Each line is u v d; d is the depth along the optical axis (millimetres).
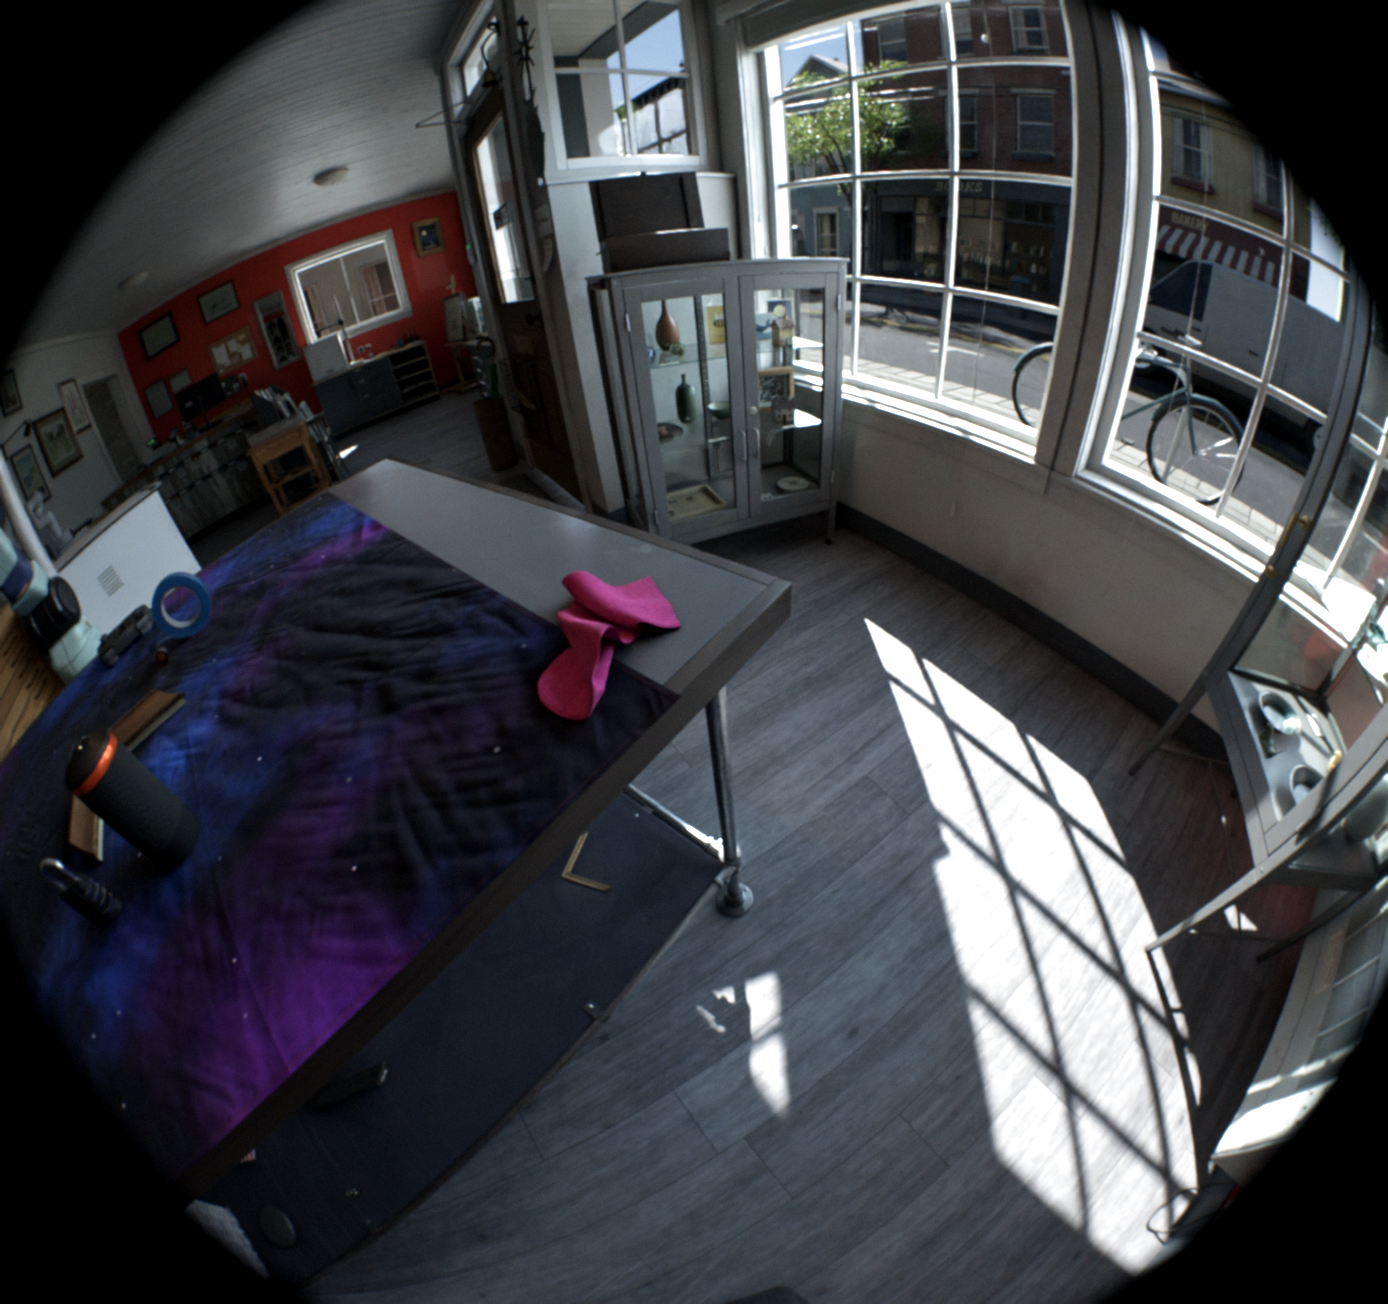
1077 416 1108
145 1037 161
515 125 1205
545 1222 570
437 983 725
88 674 510
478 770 341
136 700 439
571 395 1988
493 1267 479
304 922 252
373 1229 377
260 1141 160
